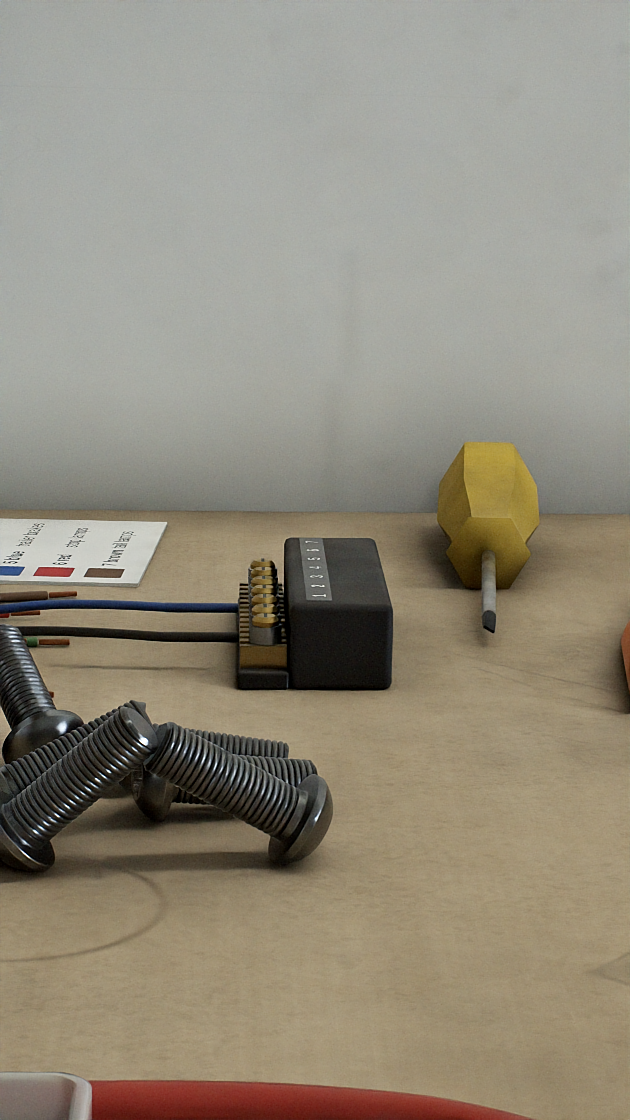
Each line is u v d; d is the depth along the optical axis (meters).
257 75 0.929
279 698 0.704
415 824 0.598
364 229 0.942
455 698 0.707
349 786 0.627
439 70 0.931
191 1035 0.475
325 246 0.943
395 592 0.832
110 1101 0.432
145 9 0.923
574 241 0.945
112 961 0.511
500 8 0.927
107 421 0.954
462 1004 0.491
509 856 0.577
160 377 0.951
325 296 0.947
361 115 0.933
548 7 0.927
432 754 0.654
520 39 0.929
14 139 0.931
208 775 0.559
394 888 0.555
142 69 0.927
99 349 0.948
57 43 0.925
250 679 0.711
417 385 0.954
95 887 0.553
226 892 0.551
